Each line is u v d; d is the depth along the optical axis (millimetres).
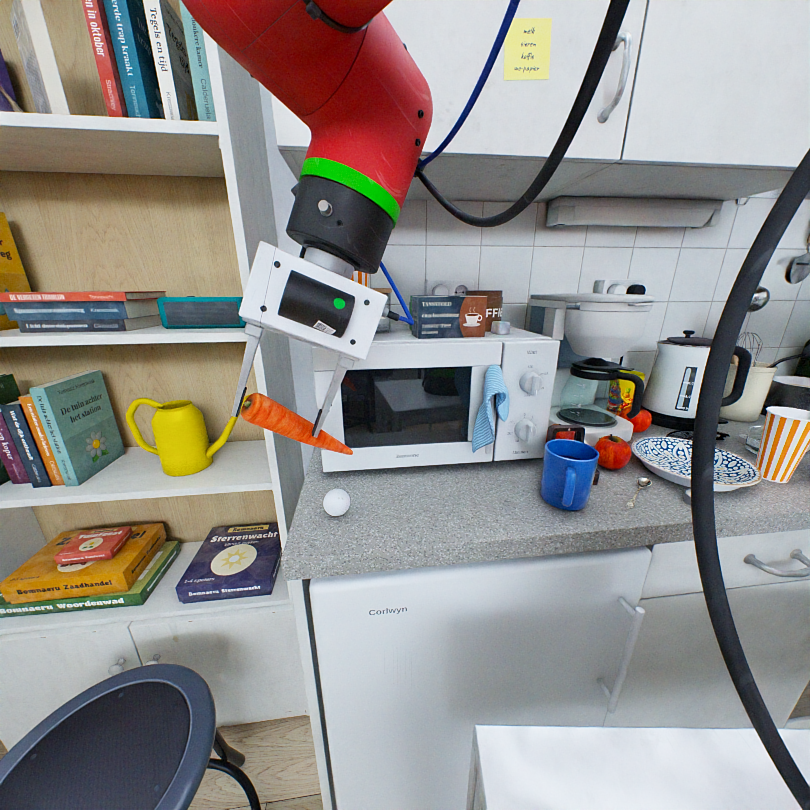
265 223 762
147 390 936
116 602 870
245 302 328
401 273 922
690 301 1051
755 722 133
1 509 922
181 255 843
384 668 560
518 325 1009
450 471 687
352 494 613
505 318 997
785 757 131
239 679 944
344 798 664
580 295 725
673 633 655
